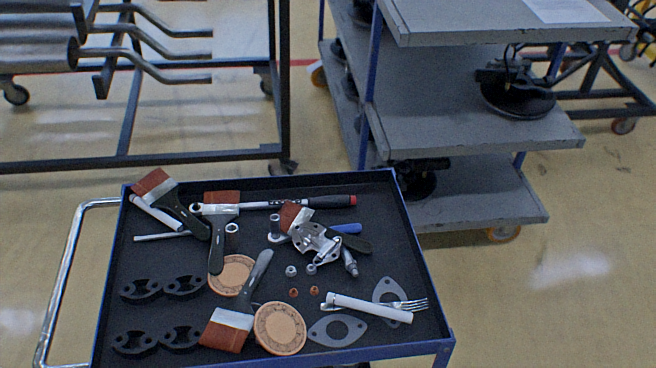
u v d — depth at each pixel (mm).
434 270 2163
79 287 2022
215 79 3148
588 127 2963
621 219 2434
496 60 1975
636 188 2599
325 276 1044
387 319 975
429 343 905
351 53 2174
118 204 1131
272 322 924
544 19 1540
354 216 1169
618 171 2689
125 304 975
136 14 3721
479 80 1856
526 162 2708
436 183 2106
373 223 1156
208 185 1182
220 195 1158
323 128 2840
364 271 1057
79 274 2066
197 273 1007
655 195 2567
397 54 2186
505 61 1817
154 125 2790
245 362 859
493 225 2066
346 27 2343
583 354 1912
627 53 3489
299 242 1074
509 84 1842
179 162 2302
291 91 3091
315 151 2693
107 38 3450
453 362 1864
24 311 1934
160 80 2264
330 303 994
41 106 2867
